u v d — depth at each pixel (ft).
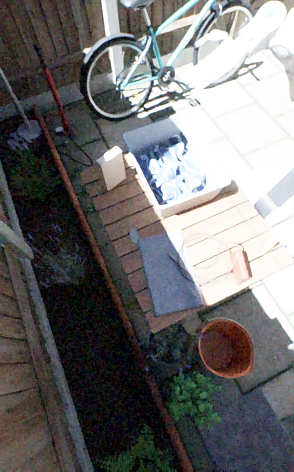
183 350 4.415
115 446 4.137
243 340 4.429
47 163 6.563
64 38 6.467
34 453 2.877
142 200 3.553
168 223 3.394
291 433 4.356
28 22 5.906
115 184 3.647
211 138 7.088
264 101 7.599
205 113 7.487
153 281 3.076
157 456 3.766
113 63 7.304
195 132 3.488
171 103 7.703
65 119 7.046
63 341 4.797
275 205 4.425
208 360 4.831
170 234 3.301
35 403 3.383
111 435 4.201
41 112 7.674
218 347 4.916
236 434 4.355
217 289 3.018
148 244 3.273
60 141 7.229
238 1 6.298
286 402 4.539
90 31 6.566
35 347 3.922
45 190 5.939
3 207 5.599
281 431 4.339
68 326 4.914
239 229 3.324
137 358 4.554
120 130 7.324
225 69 2.644
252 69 8.208
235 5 6.319
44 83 7.124
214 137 7.100
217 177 3.325
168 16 7.076
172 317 2.907
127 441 4.161
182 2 6.944
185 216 3.428
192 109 7.569
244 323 5.095
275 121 7.281
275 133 7.084
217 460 4.212
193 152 3.679
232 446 4.291
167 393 4.653
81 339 4.814
